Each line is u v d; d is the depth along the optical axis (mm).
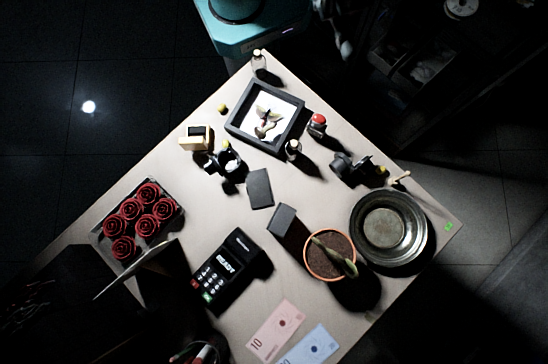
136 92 1841
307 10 866
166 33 1910
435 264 1576
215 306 730
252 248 697
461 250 1582
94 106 1837
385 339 1518
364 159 726
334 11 321
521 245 1530
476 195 1632
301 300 723
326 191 770
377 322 1535
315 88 1764
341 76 1455
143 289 745
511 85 1741
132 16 1945
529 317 1376
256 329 715
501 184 1637
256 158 795
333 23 356
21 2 2005
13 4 2005
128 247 732
